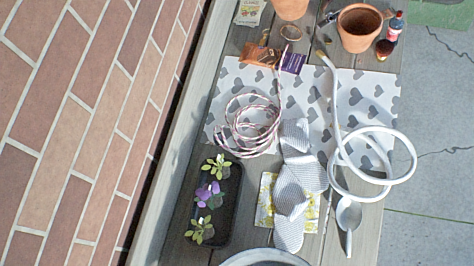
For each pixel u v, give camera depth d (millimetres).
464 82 2018
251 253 936
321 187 1077
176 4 1001
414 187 1865
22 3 532
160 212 1037
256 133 1169
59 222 700
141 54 878
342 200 1040
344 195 1021
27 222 619
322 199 1073
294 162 1113
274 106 1187
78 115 703
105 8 724
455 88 2014
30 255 635
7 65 529
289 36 1277
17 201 591
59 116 655
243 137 1158
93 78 727
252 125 1180
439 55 2093
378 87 1167
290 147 1133
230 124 1169
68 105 673
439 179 1862
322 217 1056
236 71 1256
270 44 1276
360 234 1027
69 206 721
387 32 1159
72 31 649
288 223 1056
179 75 1092
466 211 1792
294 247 1033
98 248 841
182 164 1129
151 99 958
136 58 860
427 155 1911
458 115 1960
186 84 1078
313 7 1304
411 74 2076
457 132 1930
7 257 582
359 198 1011
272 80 1226
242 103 1212
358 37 1109
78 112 702
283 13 1259
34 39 570
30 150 603
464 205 1803
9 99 545
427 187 1857
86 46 691
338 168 1098
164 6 942
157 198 1004
